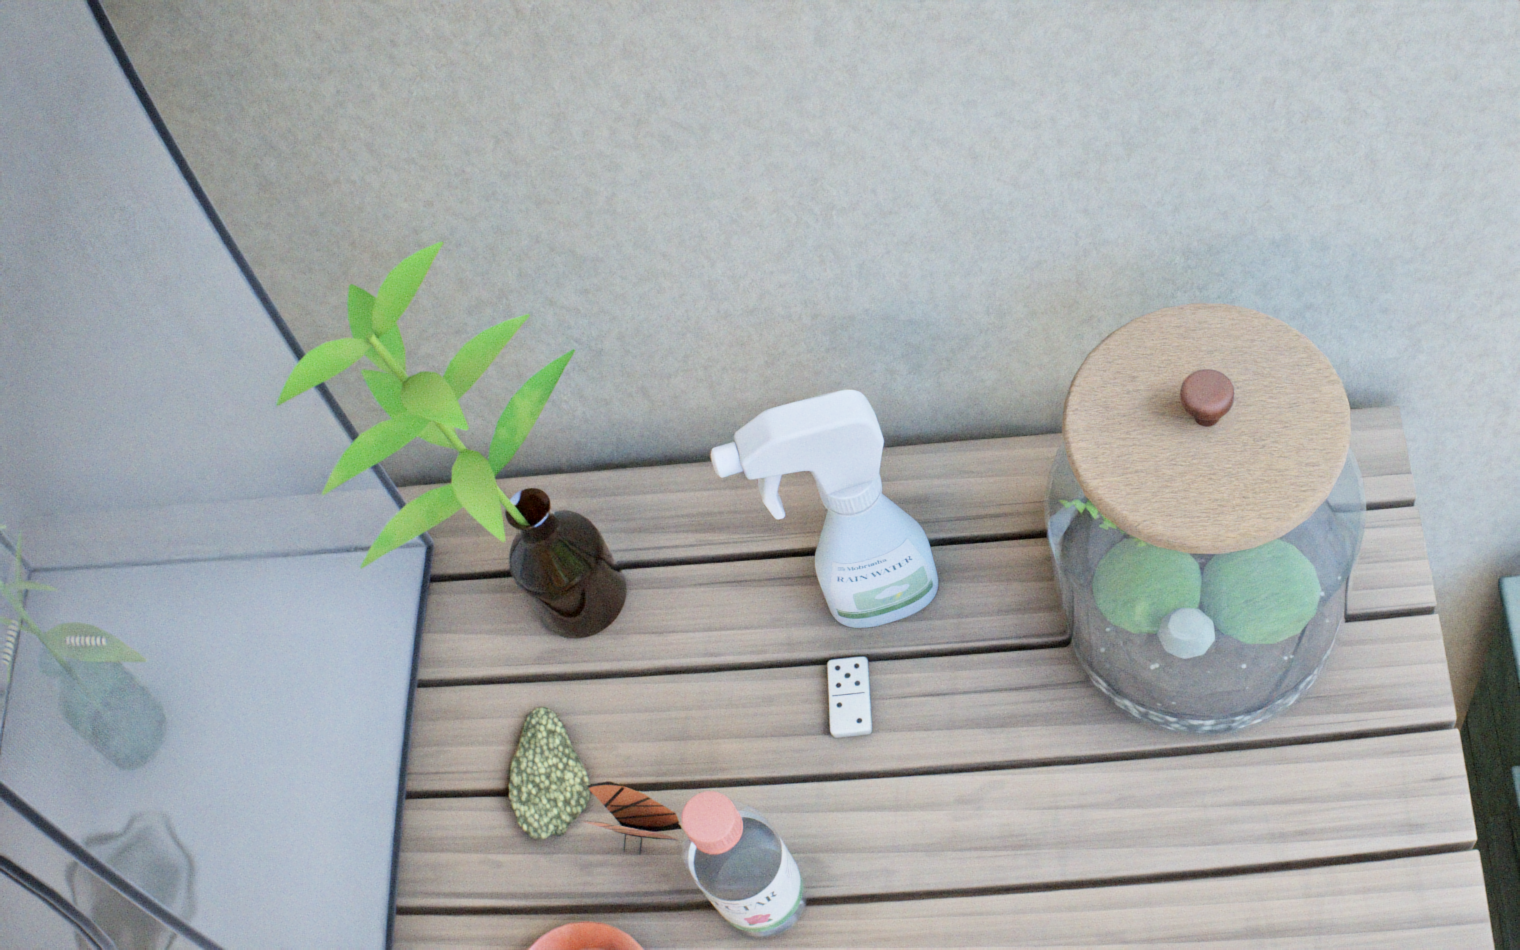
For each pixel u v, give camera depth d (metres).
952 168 0.909
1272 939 0.914
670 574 1.054
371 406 1.047
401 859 0.954
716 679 1.014
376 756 0.985
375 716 1.000
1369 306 1.036
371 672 0.954
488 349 0.850
